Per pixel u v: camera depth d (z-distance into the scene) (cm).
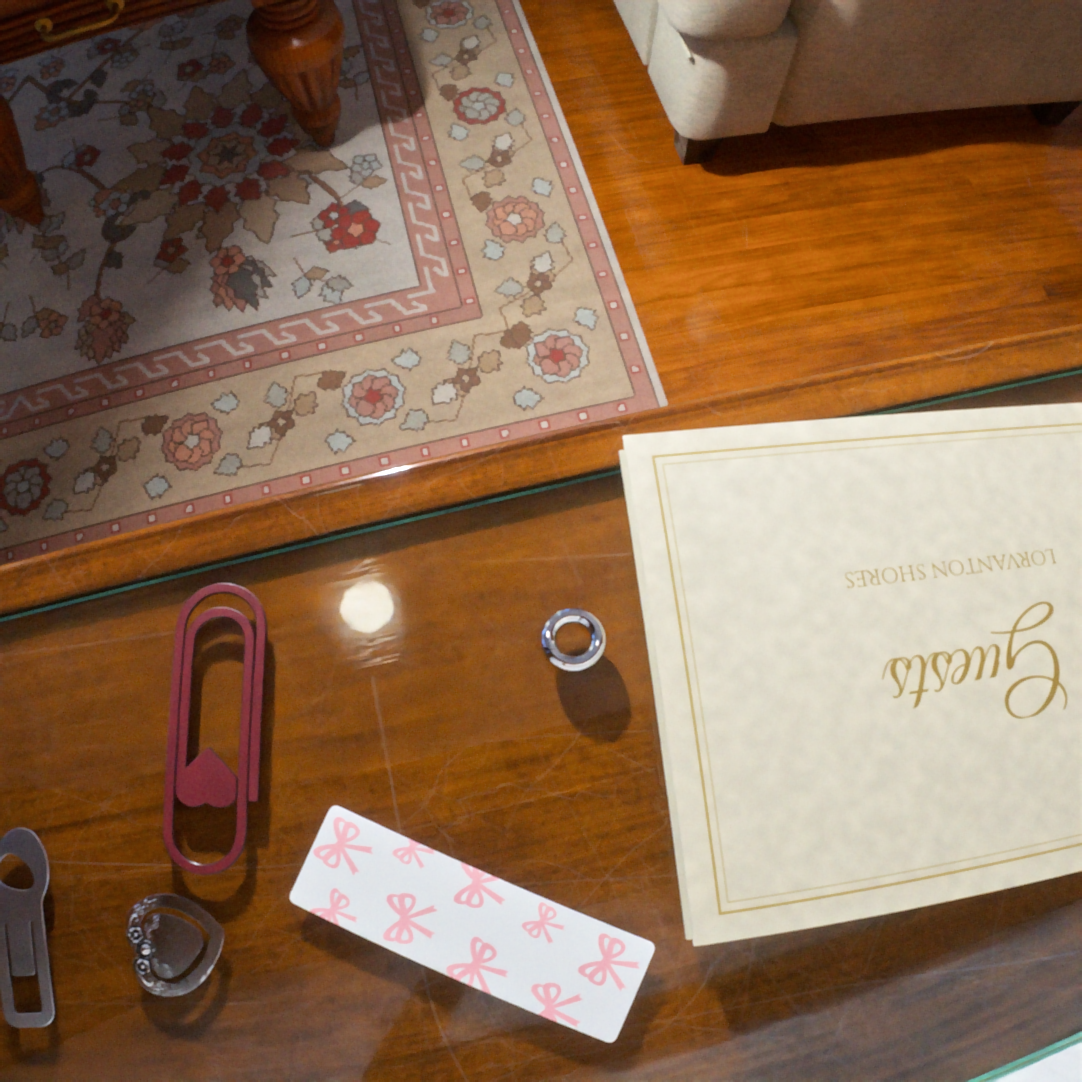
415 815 40.2
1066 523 41.6
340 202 139.0
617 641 42.6
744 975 38.0
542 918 38.2
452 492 44.2
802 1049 37.0
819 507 41.8
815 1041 37.1
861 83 124.0
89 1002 37.3
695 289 135.0
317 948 38.3
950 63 122.2
